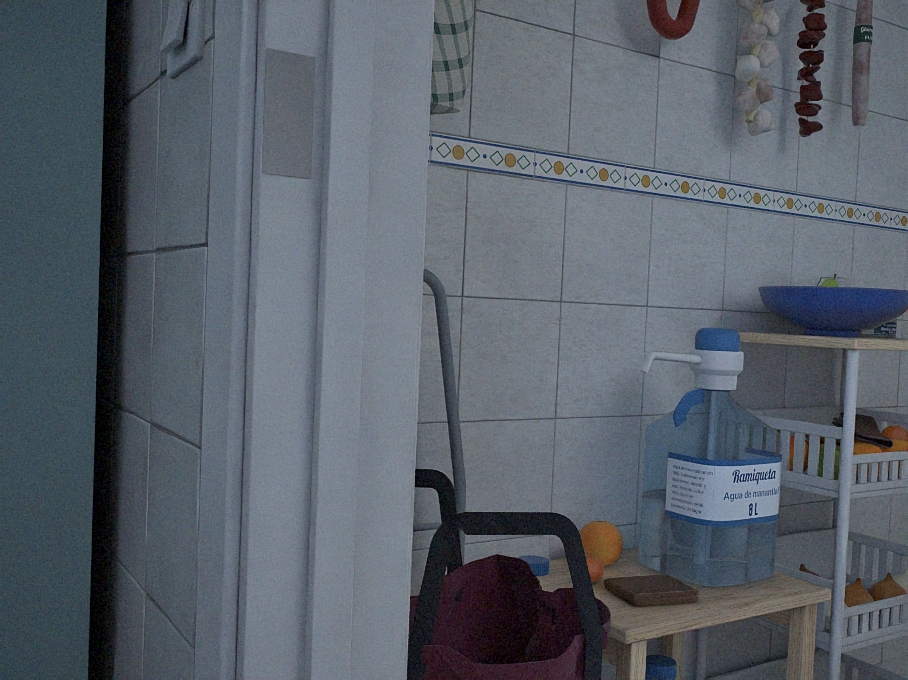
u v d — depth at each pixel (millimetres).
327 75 601
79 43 841
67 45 835
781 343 1582
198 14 683
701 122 1699
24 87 818
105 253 982
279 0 584
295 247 599
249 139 591
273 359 595
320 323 605
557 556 1571
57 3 829
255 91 593
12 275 822
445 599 1254
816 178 1887
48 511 849
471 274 1444
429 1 643
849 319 1578
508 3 1453
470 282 1444
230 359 595
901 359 2086
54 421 847
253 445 591
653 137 1637
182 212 728
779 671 1848
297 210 599
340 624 620
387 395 642
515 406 1505
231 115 600
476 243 1446
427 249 1399
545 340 1531
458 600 1276
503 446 1496
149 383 811
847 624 1576
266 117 583
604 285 1594
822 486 1539
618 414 1629
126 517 879
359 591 639
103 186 997
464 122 1422
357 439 619
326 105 602
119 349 917
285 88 589
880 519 2077
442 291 1330
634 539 1667
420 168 646
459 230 1428
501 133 1460
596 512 1614
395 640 657
